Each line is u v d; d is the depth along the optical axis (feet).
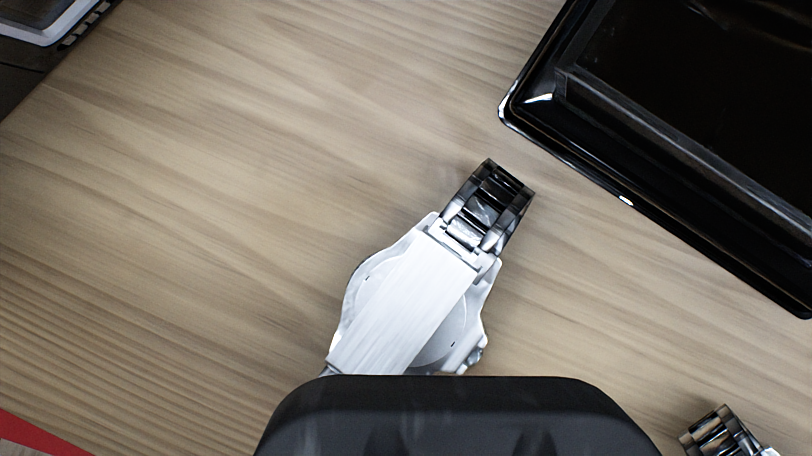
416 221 1.207
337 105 1.214
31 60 1.172
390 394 0.482
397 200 1.209
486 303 1.201
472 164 1.199
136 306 1.243
